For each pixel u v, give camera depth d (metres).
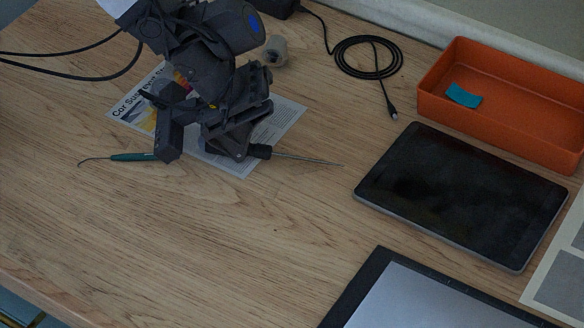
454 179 1.385
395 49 1.584
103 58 1.565
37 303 1.274
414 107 1.497
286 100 1.503
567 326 1.227
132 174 1.395
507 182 1.383
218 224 1.336
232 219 1.342
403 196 1.362
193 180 1.389
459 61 1.562
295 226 1.336
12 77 1.533
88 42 1.592
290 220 1.343
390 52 1.584
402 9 1.590
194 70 1.275
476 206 1.352
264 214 1.349
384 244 1.316
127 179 1.389
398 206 1.350
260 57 1.570
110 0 1.204
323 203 1.364
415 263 1.284
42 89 1.514
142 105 1.491
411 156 1.415
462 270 1.288
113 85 1.522
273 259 1.297
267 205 1.360
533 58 1.512
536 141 1.390
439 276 1.270
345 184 1.389
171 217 1.343
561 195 1.368
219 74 1.291
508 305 1.239
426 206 1.351
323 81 1.534
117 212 1.347
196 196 1.369
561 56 1.504
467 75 1.544
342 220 1.344
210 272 1.281
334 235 1.326
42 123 1.463
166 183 1.385
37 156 1.416
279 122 1.470
